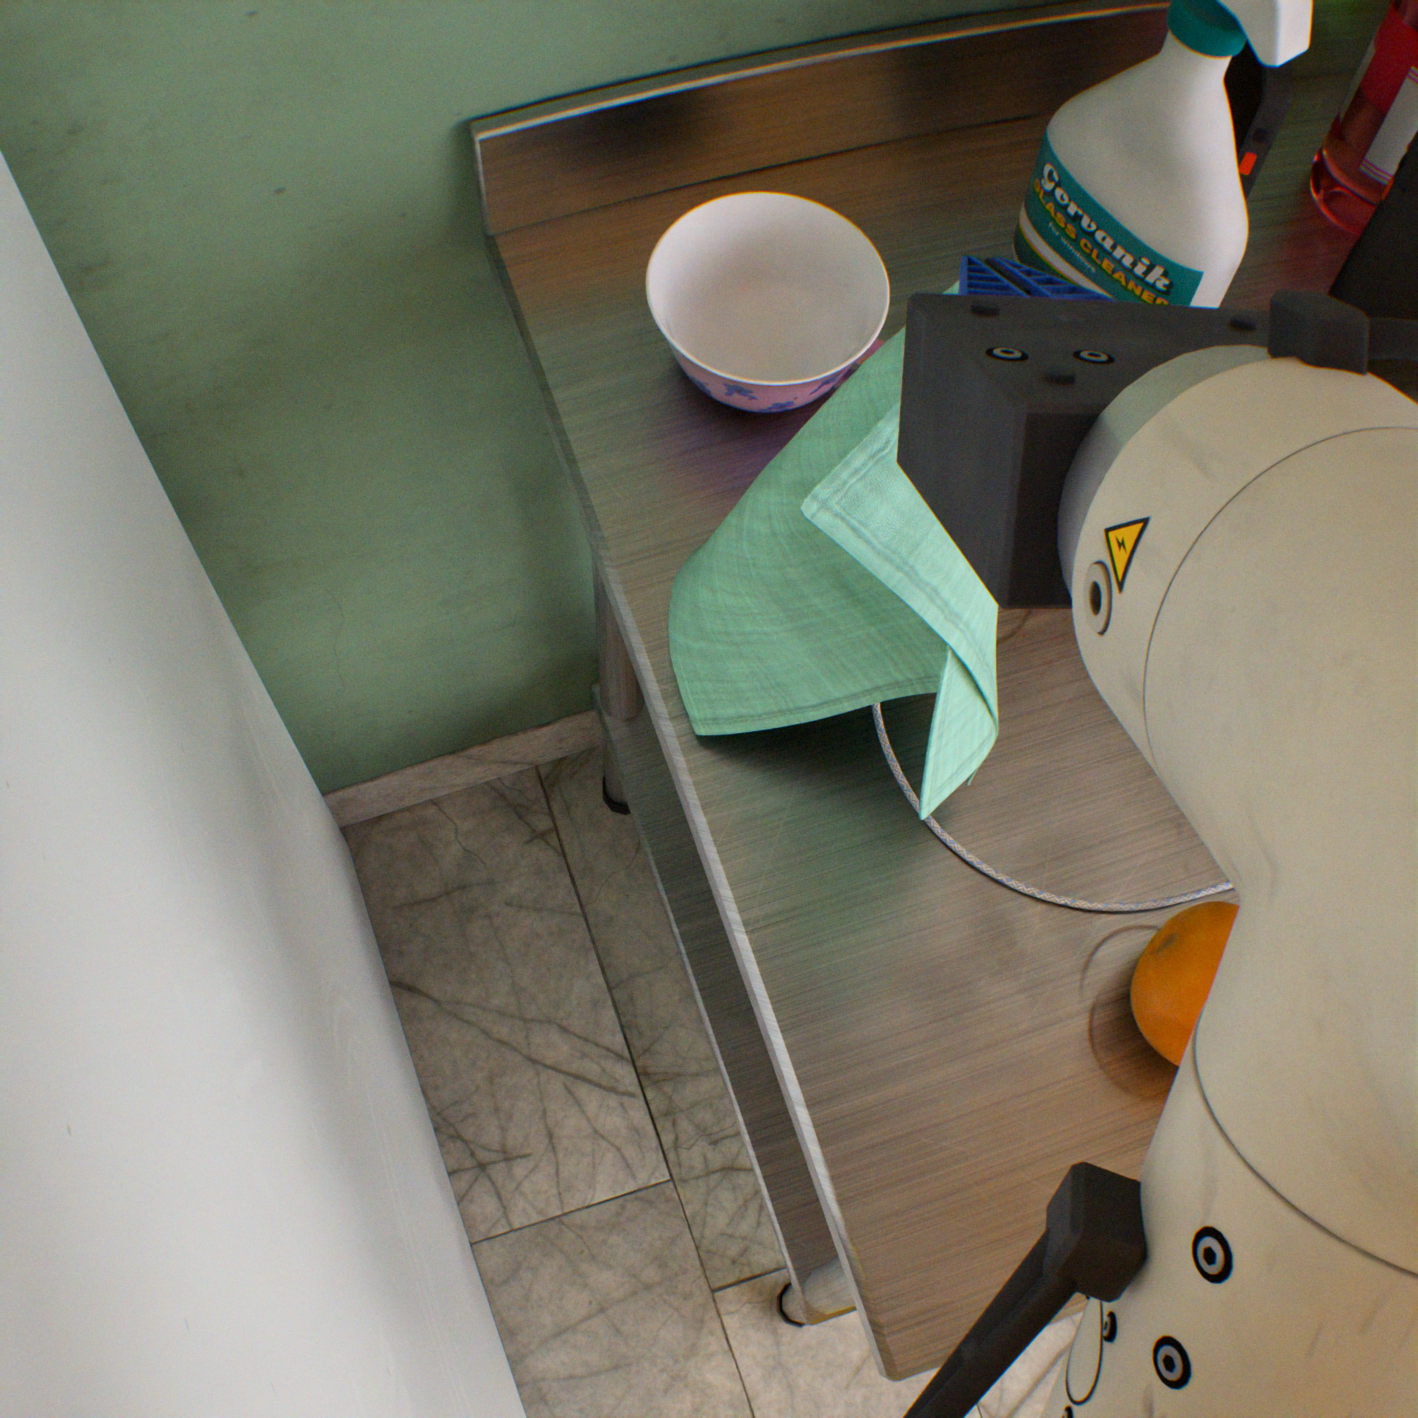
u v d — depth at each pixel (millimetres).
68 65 612
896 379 505
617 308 798
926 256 808
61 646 506
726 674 701
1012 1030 711
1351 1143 211
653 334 794
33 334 591
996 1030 711
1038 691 749
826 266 767
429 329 890
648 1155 1476
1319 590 222
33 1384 281
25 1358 282
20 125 634
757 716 711
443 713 1392
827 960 718
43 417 573
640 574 762
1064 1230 254
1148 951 684
